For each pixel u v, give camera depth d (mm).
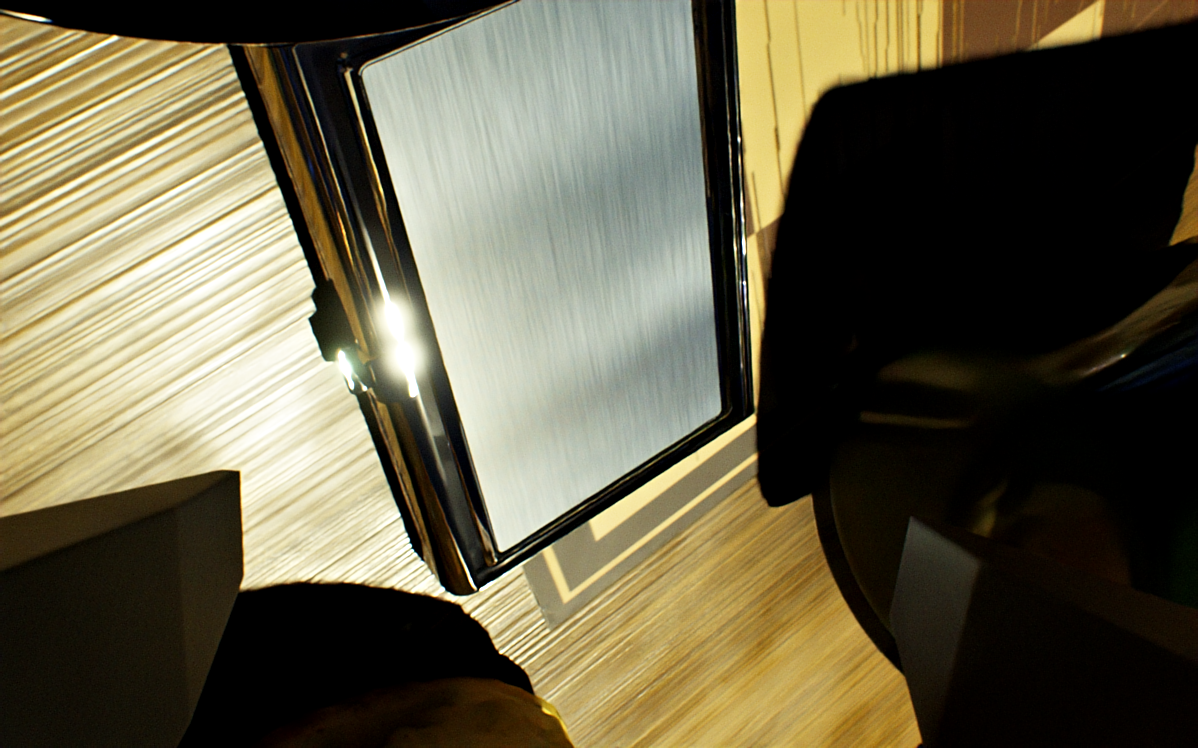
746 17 170
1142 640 64
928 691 90
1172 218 292
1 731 62
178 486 86
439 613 197
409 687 193
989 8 203
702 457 220
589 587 220
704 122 160
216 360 146
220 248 138
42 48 115
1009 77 218
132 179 128
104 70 120
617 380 178
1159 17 239
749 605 262
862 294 225
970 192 229
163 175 129
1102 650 67
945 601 87
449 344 153
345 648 188
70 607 67
